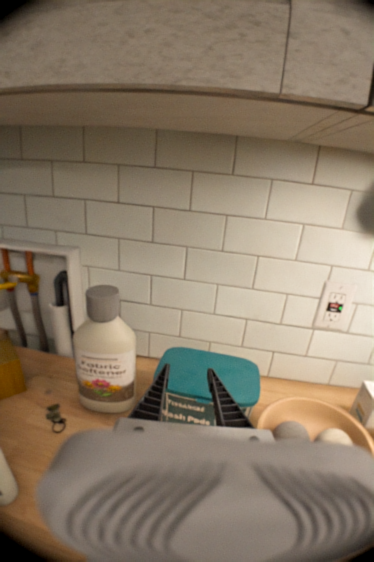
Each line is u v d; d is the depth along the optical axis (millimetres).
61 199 604
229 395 226
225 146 521
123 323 514
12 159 585
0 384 529
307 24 188
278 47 198
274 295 616
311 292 602
